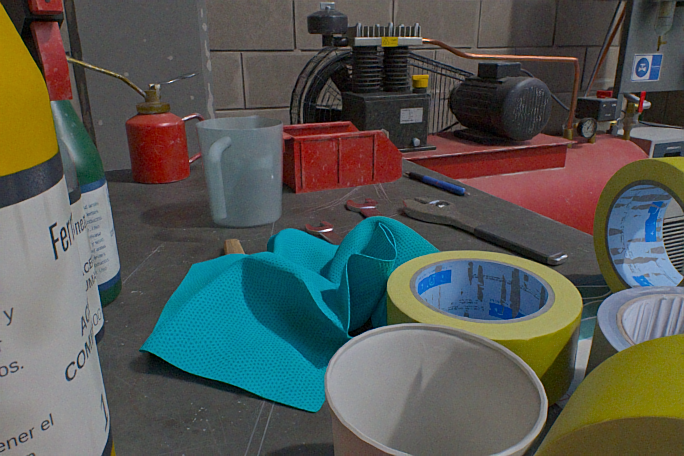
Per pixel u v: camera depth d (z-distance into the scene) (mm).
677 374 133
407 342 225
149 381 302
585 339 338
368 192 682
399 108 1415
